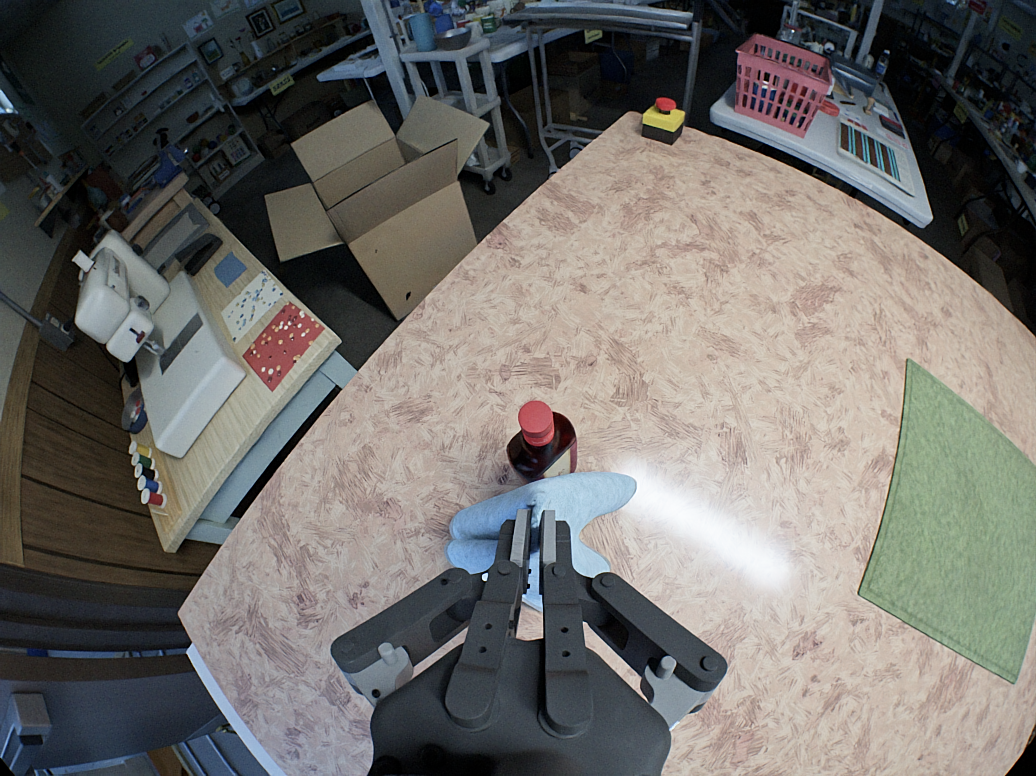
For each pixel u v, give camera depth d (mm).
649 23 907
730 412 357
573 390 400
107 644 256
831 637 219
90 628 232
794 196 505
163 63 1753
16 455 248
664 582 291
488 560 196
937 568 203
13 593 127
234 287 729
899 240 429
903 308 369
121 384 730
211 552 605
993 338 300
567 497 198
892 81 2866
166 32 1578
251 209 2456
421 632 104
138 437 568
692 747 201
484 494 360
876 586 225
